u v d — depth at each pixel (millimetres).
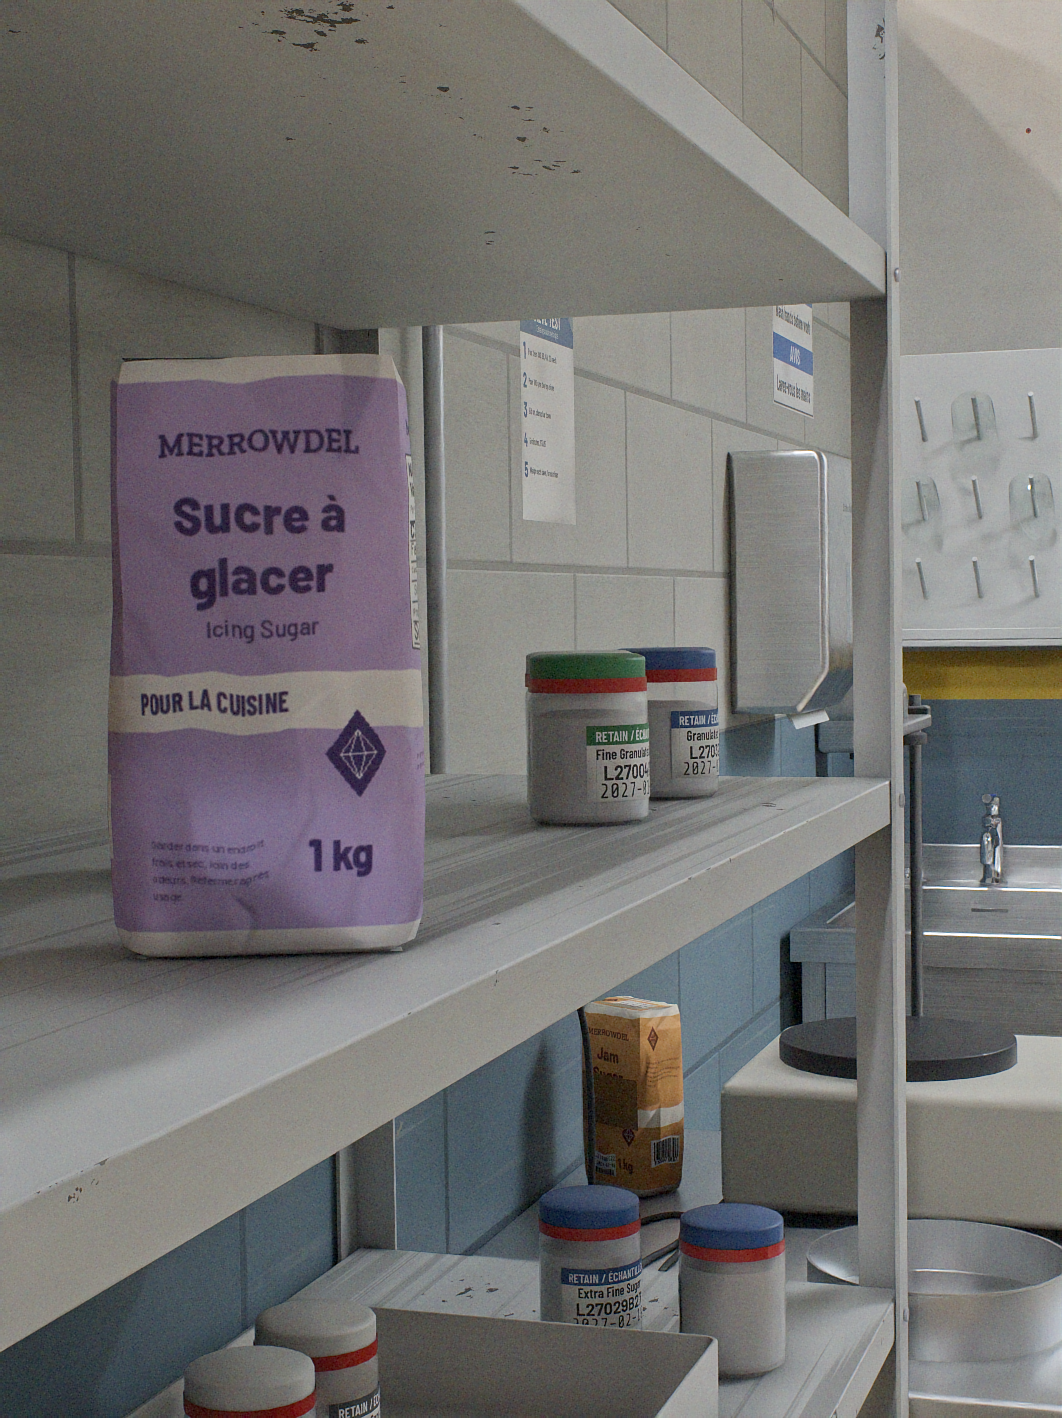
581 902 934
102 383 1361
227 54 848
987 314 3714
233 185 1108
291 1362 1157
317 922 790
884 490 1573
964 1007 3166
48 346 1301
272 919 789
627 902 932
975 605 3731
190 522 778
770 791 1475
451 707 1941
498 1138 2058
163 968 777
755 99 3088
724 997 2909
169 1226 536
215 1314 1506
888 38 1526
